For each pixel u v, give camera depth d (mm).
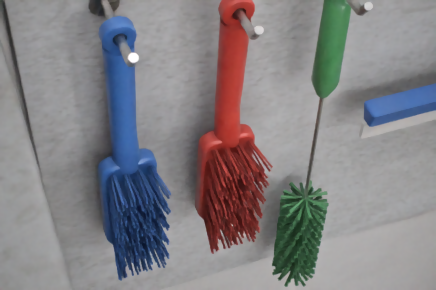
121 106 620
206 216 785
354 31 719
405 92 759
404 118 768
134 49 587
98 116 682
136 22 623
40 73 625
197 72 686
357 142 846
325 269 1043
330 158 850
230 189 708
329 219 939
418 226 1048
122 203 655
